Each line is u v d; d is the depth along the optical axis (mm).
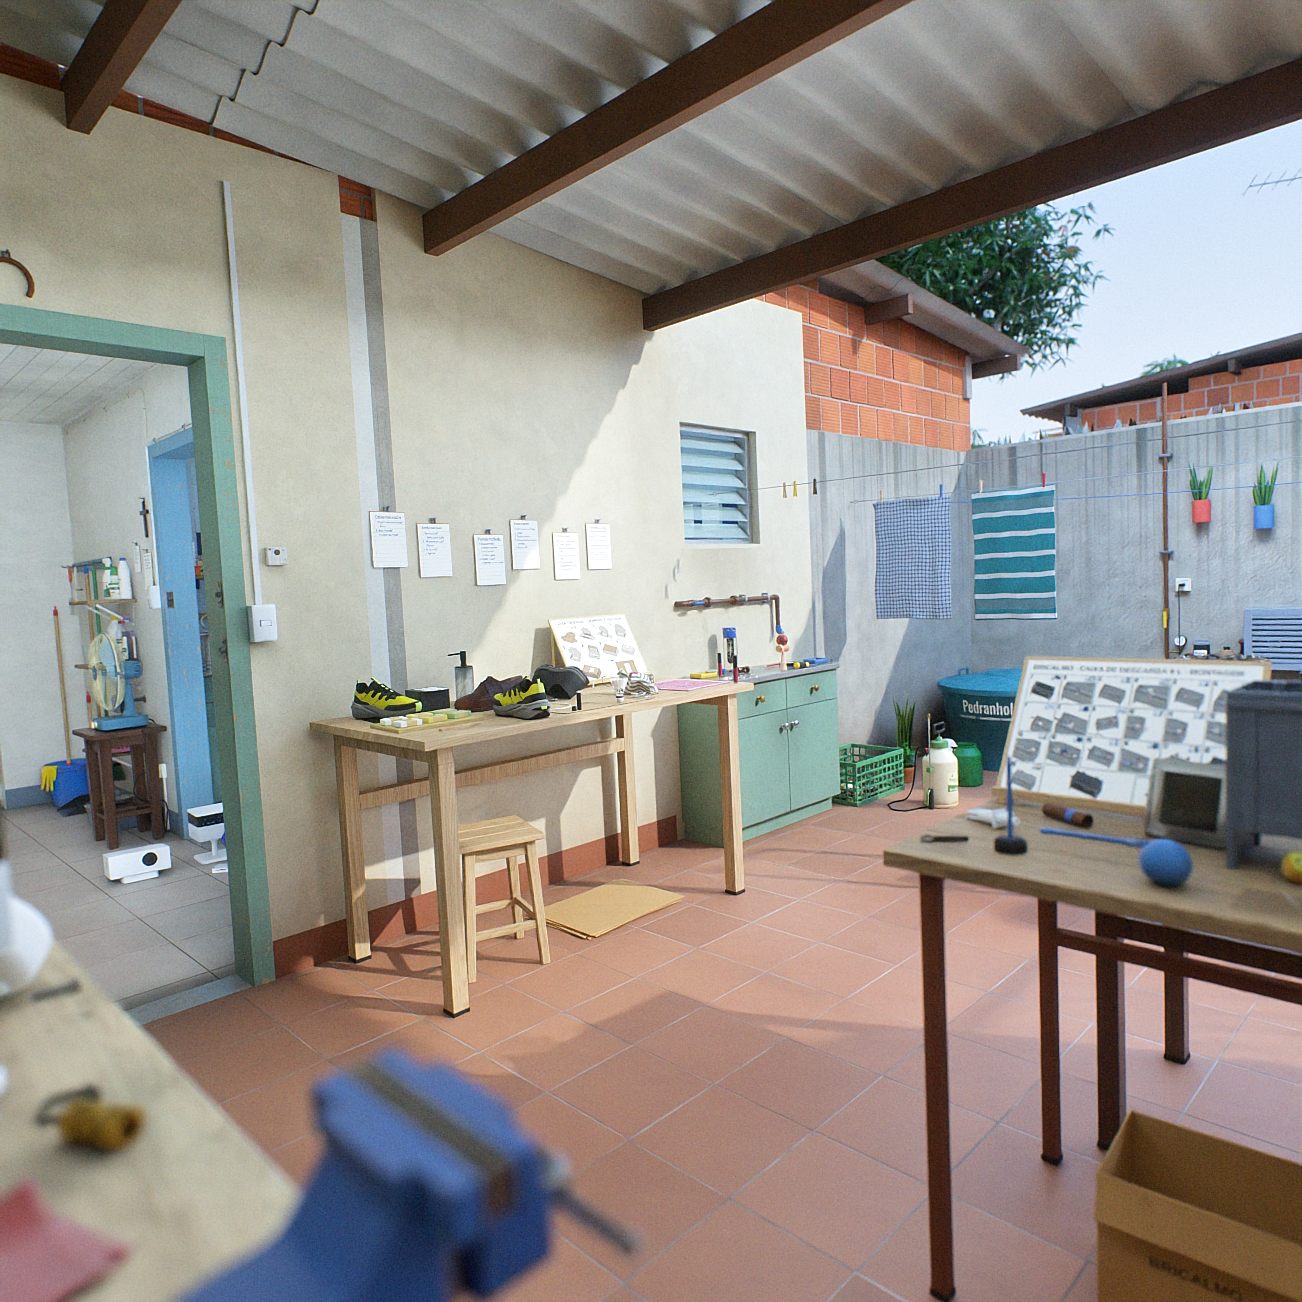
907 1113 2122
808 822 4653
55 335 2564
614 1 2267
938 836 1567
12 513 5854
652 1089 2273
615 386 4105
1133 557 5821
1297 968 1681
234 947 3087
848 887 3664
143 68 2604
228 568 2907
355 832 3129
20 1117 706
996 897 3476
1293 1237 1511
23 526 5896
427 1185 414
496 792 3672
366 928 3163
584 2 2244
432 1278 432
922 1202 1822
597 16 2304
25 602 5910
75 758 6122
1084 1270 1627
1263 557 5324
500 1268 463
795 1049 2432
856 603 5547
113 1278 532
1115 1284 1496
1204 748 1618
